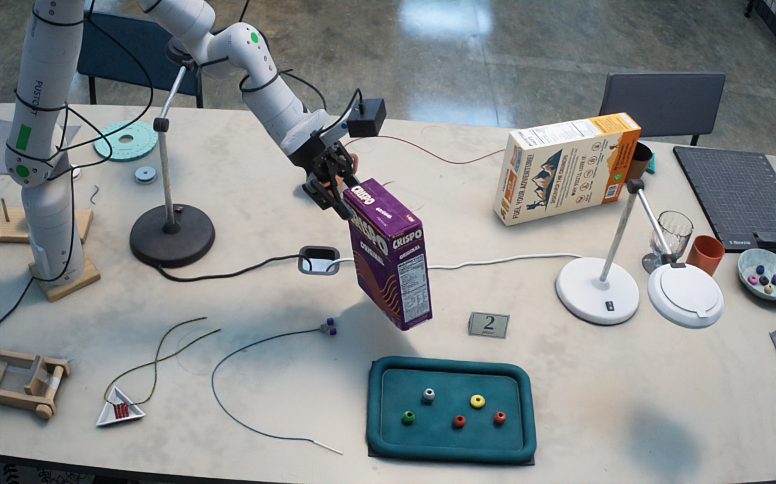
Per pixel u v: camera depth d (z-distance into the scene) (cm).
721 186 190.9
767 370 150.3
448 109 338.3
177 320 147.1
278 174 179.9
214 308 150.1
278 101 126.6
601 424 138.5
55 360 133.5
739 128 354.3
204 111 195.1
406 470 128.9
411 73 356.5
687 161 197.0
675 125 225.7
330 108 331.0
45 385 133.1
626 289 160.2
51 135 124.4
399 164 186.3
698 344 154.0
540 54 381.1
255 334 146.5
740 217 182.8
